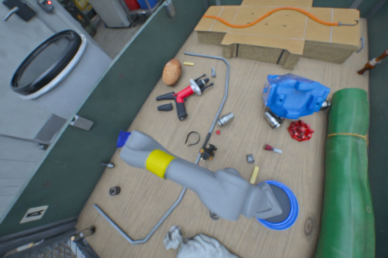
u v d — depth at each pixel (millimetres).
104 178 681
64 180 515
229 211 177
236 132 613
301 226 425
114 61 555
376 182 391
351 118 421
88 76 557
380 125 441
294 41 607
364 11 666
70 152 506
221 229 479
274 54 656
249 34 695
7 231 389
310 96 422
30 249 437
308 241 405
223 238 466
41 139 1166
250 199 218
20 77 526
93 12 2946
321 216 421
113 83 582
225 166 567
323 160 484
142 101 796
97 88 524
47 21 992
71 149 506
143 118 772
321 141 510
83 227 602
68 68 490
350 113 429
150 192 597
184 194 561
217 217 472
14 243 405
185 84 796
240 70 744
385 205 346
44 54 556
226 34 736
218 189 191
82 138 534
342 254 310
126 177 654
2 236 380
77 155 536
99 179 685
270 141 561
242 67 749
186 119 701
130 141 264
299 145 526
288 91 438
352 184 357
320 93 406
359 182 353
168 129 703
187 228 506
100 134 608
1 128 915
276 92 454
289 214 442
